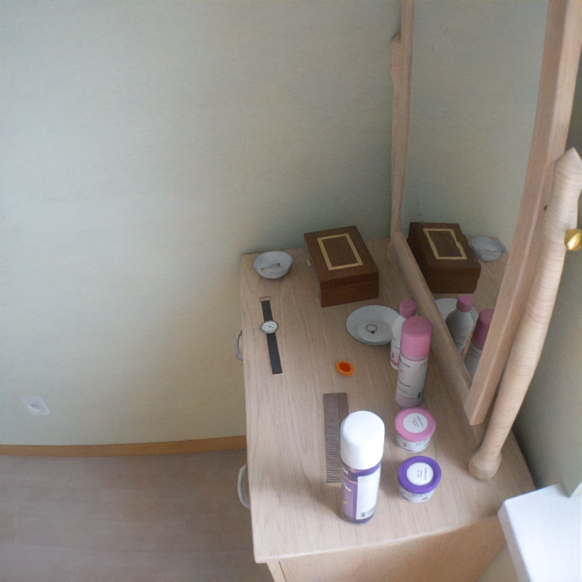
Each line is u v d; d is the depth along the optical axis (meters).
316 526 0.648
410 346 0.714
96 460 1.661
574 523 0.536
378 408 0.807
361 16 0.887
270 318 0.999
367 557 0.675
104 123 0.971
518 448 0.706
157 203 1.106
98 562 1.323
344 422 0.536
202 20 0.864
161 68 0.916
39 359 1.369
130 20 0.841
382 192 1.146
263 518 0.665
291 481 0.712
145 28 0.857
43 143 0.974
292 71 0.952
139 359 1.400
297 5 0.864
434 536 0.655
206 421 1.601
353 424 0.532
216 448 1.679
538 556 0.511
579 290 0.542
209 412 1.573
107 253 1.172
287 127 1.028
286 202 1.140
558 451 0.609
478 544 0.722
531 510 0.568
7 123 0.927
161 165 1.050
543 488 0.651
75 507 1.493
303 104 0.999
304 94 0.986
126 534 1.417
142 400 1.513
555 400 0.621
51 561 1.310
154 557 1.351
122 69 0.904
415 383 0.761
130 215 1.116
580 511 0.548
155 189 1.084
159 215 1.126
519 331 0.509
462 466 0.698
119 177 1.054
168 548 1.380
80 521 1.448
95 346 1.355
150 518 1.470
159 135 1.007
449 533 0.658
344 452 0.538
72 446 1.645
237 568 1.321
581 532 0.523
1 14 0.778
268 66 0.941
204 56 0.912
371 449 0.519
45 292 1.222
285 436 0.780
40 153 0.987
